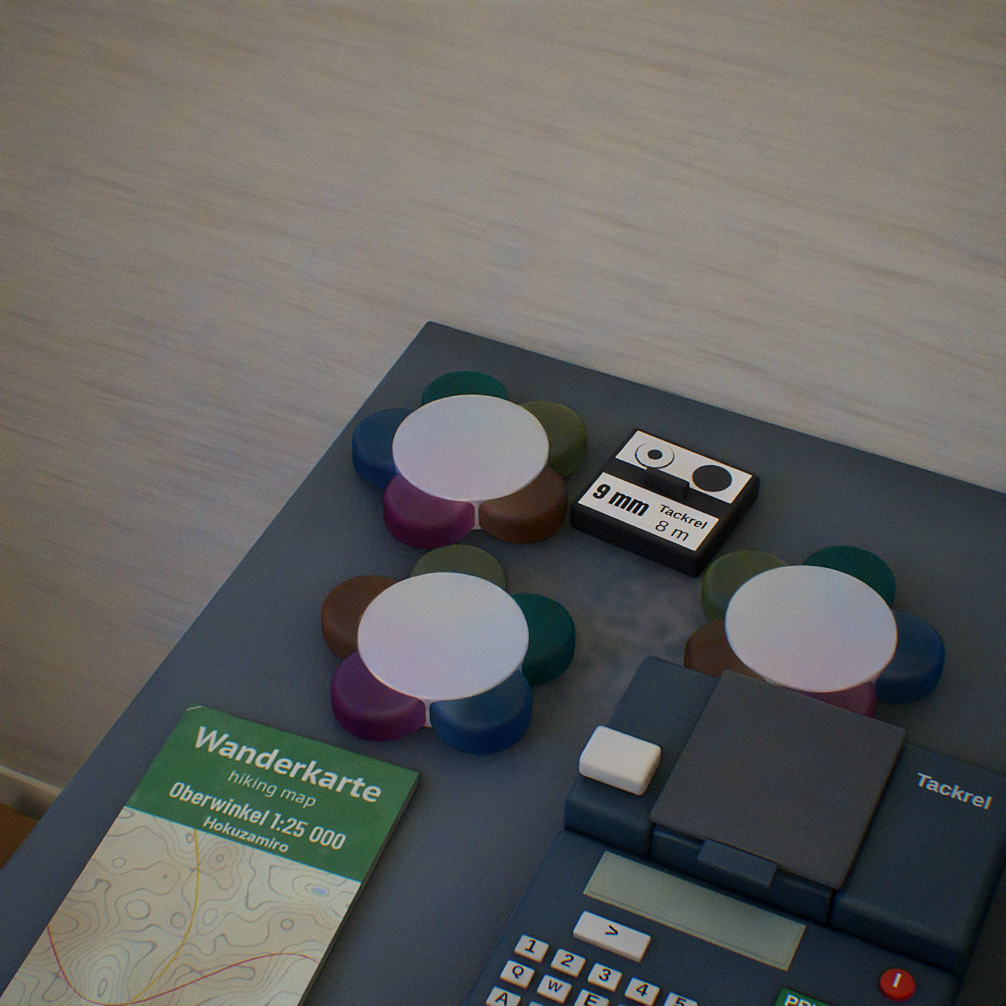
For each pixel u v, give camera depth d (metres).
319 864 0.925
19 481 1.500
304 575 1.059
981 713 0.994
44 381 1.413
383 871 0.930
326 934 0.899
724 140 1.050
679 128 1.057
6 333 1.398
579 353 1.185
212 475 1.400
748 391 1.149
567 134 1.090
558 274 1.154
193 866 0.924
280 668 1.014
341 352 1.269
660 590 1.051
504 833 0.944
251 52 1.147
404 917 0.912
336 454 1.122
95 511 1.483
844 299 1.081
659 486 1.076
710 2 1.002
